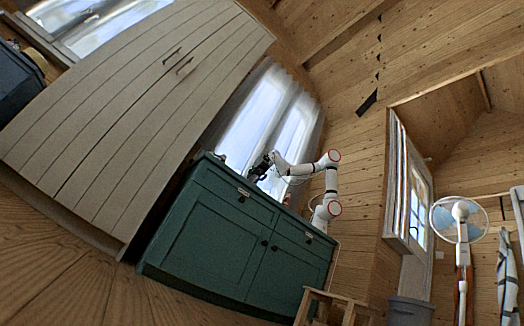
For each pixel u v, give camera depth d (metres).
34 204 0.619
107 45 0.868
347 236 1.378
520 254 1.192
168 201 1.175
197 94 1.109
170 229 0.828
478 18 1.102
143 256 0.787
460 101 2.093
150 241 0.861
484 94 1.973
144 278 0.722
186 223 0.881
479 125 2.171
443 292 1.590
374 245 1.171
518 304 1.004
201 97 1.119
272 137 1.865
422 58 1.560
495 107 2.039
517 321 0.911
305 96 2.193
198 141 1.397
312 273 1.215
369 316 0.773
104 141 0.792
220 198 1.009
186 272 0.816
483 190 1.786
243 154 1.583
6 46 0.572
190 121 1.050
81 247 0.601
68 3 0.999
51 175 0.643
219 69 1.236
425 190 2.176
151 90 0.963
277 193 1.795
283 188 1.839
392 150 1.615
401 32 1.612
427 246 1.831
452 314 1.400
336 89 2.357
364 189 1.511
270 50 2.286
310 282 1.190
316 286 1.199
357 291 1.066
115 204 0.766
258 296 0.970
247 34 1.466
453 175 2.194
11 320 0.143
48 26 0.961
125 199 0.794
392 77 1.832
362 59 1.999
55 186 0.644
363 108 2.060
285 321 1.078
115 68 0.875
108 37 1.211
